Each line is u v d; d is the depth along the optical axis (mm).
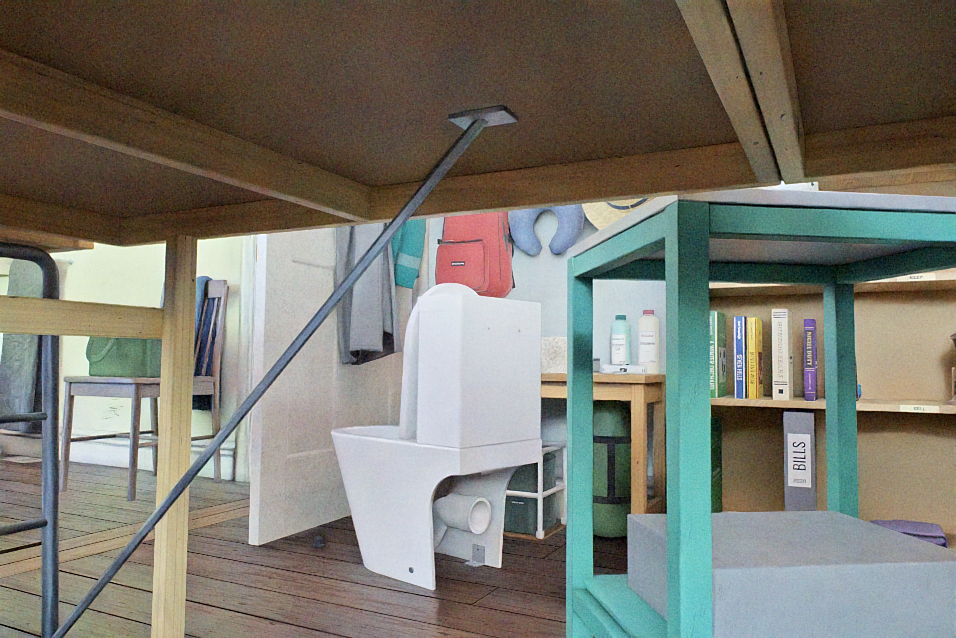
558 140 644
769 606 756
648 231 770
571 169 712
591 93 530
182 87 527
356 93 535
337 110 572
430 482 1656
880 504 1978
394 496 1739
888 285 1850
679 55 463
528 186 733
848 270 1094
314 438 2234
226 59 477
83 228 971
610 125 602
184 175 782
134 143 548
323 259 2273
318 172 741
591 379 1061
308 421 2209
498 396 1702
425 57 470
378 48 457
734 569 754
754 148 529
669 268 708
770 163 568
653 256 1060
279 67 489
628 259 880
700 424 681
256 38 445
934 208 728
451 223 2532
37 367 3691
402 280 2511
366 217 815
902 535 905
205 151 609
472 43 449
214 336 3160
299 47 457
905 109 557
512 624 1453
